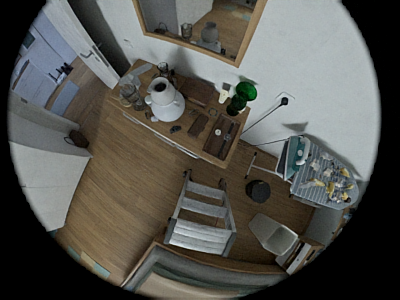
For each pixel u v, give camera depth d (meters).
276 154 1.332
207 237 0.586
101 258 0.876
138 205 1.261
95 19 0.690
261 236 0.828
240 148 1.512
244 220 1.202
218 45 0.517
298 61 0.376
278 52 0.401
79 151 1.258
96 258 0.855
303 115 0.591
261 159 1.460
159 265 0.637
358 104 0.283
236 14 0.351
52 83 1.675
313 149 0.645
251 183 1.281
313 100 0.468
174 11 0.444
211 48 0.552
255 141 1.323
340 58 0.241
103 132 1.561
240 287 0.495
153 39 0.690
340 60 0.246
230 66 0.609
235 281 0.558
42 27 0.980
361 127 0.327
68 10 0.345
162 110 0.644
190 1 0.375
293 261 0.599
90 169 1.376
